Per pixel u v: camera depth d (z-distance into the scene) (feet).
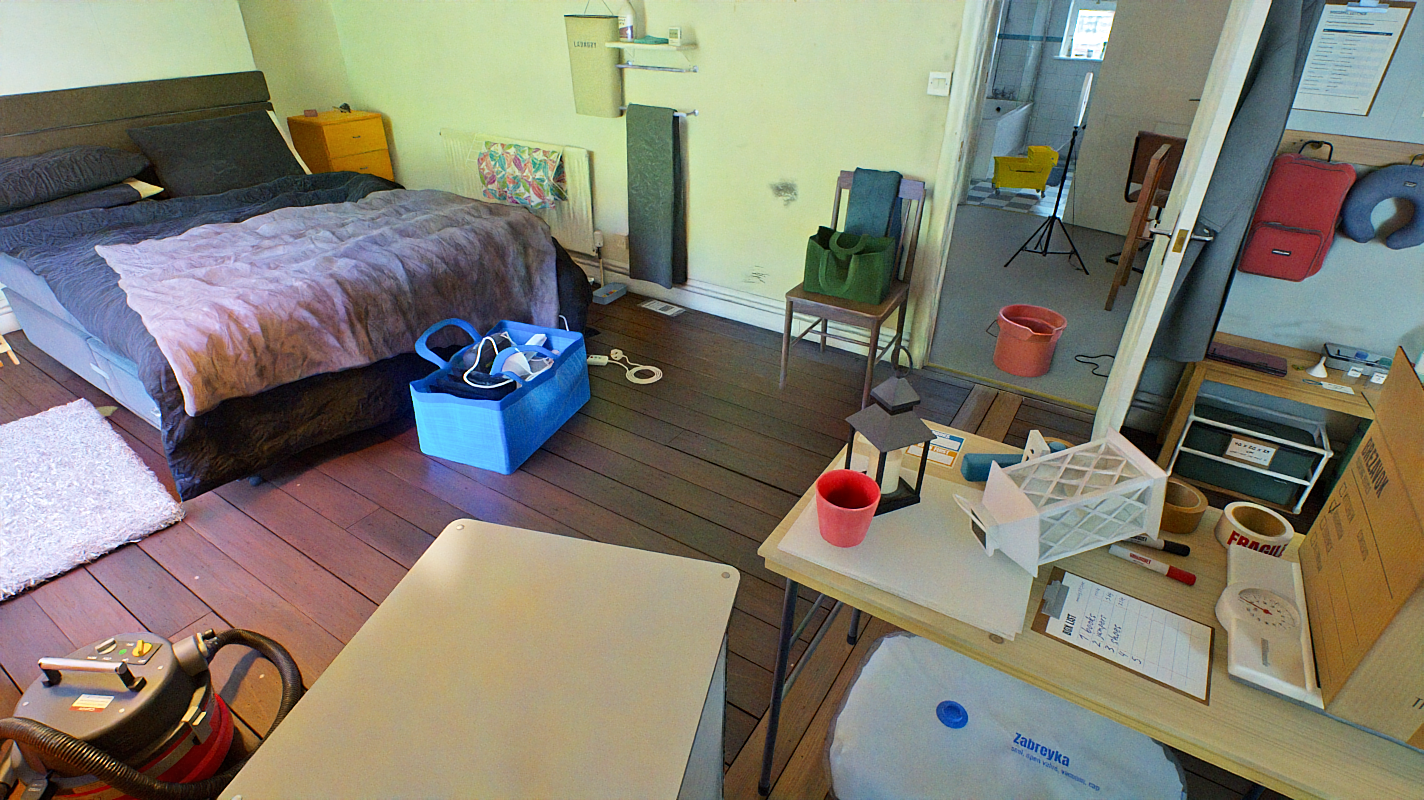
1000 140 21.937
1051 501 3.919
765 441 9.054
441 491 8.056
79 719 4.308
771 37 9.835
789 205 10.837
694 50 10.551
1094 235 17.080
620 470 8.467
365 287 8.220
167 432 6.789
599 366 10.757
